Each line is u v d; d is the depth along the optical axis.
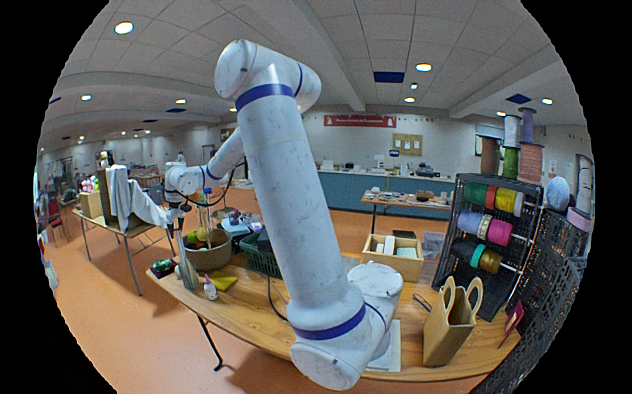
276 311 0.714
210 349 1.065
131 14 0.704
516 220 0.579
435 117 5.242
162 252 2.309
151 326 1.077
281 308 0.741
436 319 0.476
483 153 0.649
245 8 1.362
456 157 5.274
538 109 2.240
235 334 0.579
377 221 3.900
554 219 0.337
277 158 0.305
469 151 5.070
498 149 0.703
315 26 1.601
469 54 1.732
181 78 2.956
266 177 0.309
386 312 0.410
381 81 3.602
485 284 0.704
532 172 0.506
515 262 0.564
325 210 0.338
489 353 0.351
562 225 0.309
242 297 0.785
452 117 4.994
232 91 0.306
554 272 0.293
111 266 1.640
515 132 0.604
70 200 1.770
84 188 1.288
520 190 0.445
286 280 0.328
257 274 0.970
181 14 1.152
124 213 1.154
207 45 1.992
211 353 1.031
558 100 1.218
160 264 0.836
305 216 0.309
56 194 2.487
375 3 1.283
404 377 0.393
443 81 2.994
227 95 0.317
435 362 0.399
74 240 1.761
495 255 0.591
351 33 1.948
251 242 1.059
